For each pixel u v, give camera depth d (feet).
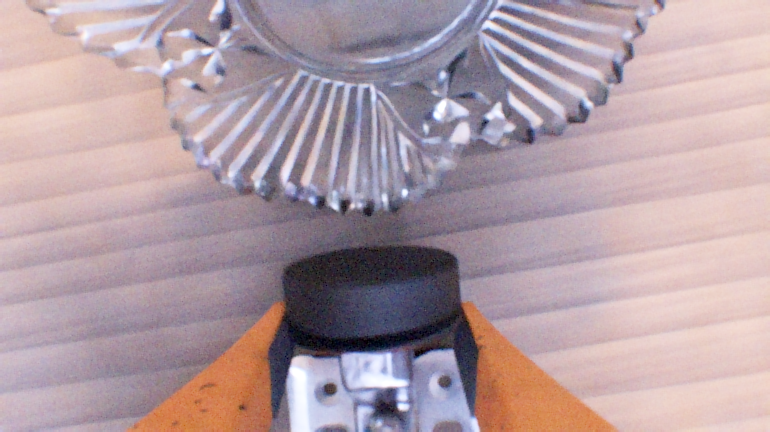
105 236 0.510
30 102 0.499
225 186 0.502
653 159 0.488
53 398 0.529
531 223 0.498
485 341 0.379
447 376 0.516
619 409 0.514
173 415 0.284
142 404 0.527
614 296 0.503
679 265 0.498
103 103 0.497
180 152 0.500
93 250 0.512
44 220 0.510
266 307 0.513
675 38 0.477
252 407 0.316
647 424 0.515
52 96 0.498
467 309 0.439
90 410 0.530
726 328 0.503
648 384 0.511
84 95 0.497
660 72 0.480
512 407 0.297
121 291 0.516
